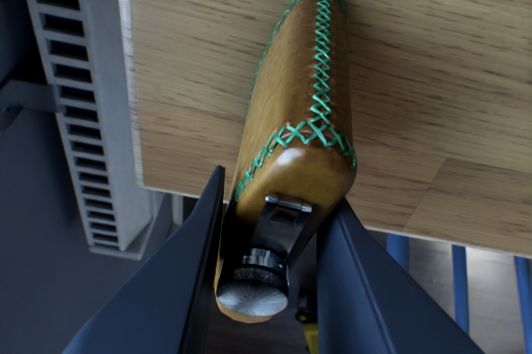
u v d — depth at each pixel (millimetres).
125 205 506
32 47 400
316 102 117
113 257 791
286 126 113
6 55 363
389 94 203
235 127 226
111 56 371
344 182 109
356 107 210
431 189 245
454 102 203
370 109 210
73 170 454
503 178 234
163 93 215
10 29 362
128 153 464
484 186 239
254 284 119
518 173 230
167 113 223
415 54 187
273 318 2001
